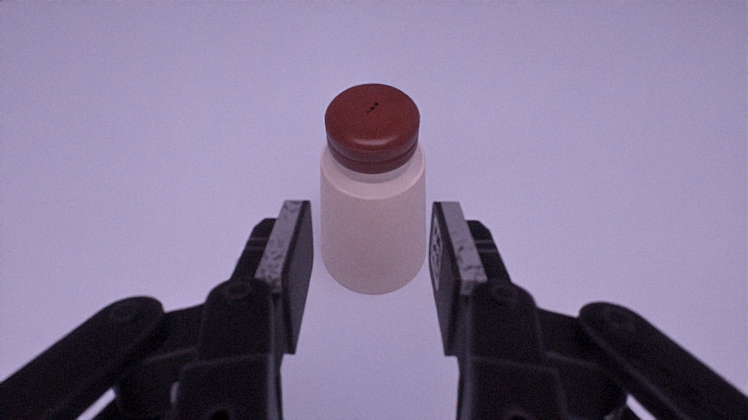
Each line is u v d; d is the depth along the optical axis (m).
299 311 0.107
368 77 0.354
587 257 0.262
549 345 0.081
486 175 0.297
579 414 0.083
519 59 0.364
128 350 0.073
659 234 0.270
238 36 0.386
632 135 0.315
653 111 0.328
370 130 0.171
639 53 0.366
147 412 0.083
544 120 0.325
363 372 0.227
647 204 0.282
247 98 0.342
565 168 0.299
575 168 0.299
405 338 0.236
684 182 0.292
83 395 0.067
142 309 0.081
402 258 0.228
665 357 0.072
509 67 0.358
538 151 0.308
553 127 0.321
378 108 0.177
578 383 0.080
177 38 0.386
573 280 0.254
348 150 0.172
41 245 0.271
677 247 0.265
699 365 0.071
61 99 0.344
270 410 0.060
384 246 0.214
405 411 0.216
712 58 0.361
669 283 0.252
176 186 0.295
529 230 0.273
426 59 0.366
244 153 0.311
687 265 0.258
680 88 0.342
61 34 0.391
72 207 0.287
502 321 0.079
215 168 0.304
